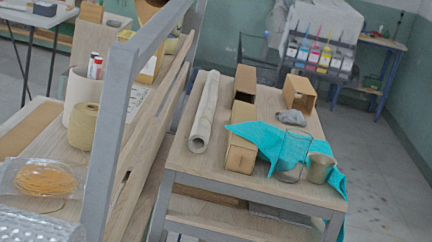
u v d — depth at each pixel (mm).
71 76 1047
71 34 5432
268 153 1389
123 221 1085
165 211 1392
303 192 1363
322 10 3569
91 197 704
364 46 5902
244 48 6012
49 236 525
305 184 1410
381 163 4667
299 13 3587
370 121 5751
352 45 3600
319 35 3622
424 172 4609
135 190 1178
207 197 1513
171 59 1720
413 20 5775
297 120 1811
